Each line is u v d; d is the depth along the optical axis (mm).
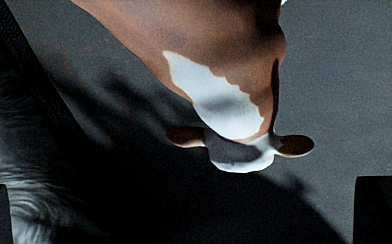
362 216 145
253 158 336
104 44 417
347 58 401
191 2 305
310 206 482
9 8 409
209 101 323
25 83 429
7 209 149
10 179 443
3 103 415
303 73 412
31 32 418
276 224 498
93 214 475
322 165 456
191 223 510
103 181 486
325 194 473
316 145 446
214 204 493
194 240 521
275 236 507
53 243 482
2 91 413
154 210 506
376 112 423
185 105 439
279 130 442
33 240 476
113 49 418
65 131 457
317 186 469
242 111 324
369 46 394
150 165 477
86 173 477
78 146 465
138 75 428
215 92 321
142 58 324
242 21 316
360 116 426
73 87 441
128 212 511
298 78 414
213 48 314
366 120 428
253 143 336
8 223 150
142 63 422
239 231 508
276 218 494
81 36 415
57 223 472
